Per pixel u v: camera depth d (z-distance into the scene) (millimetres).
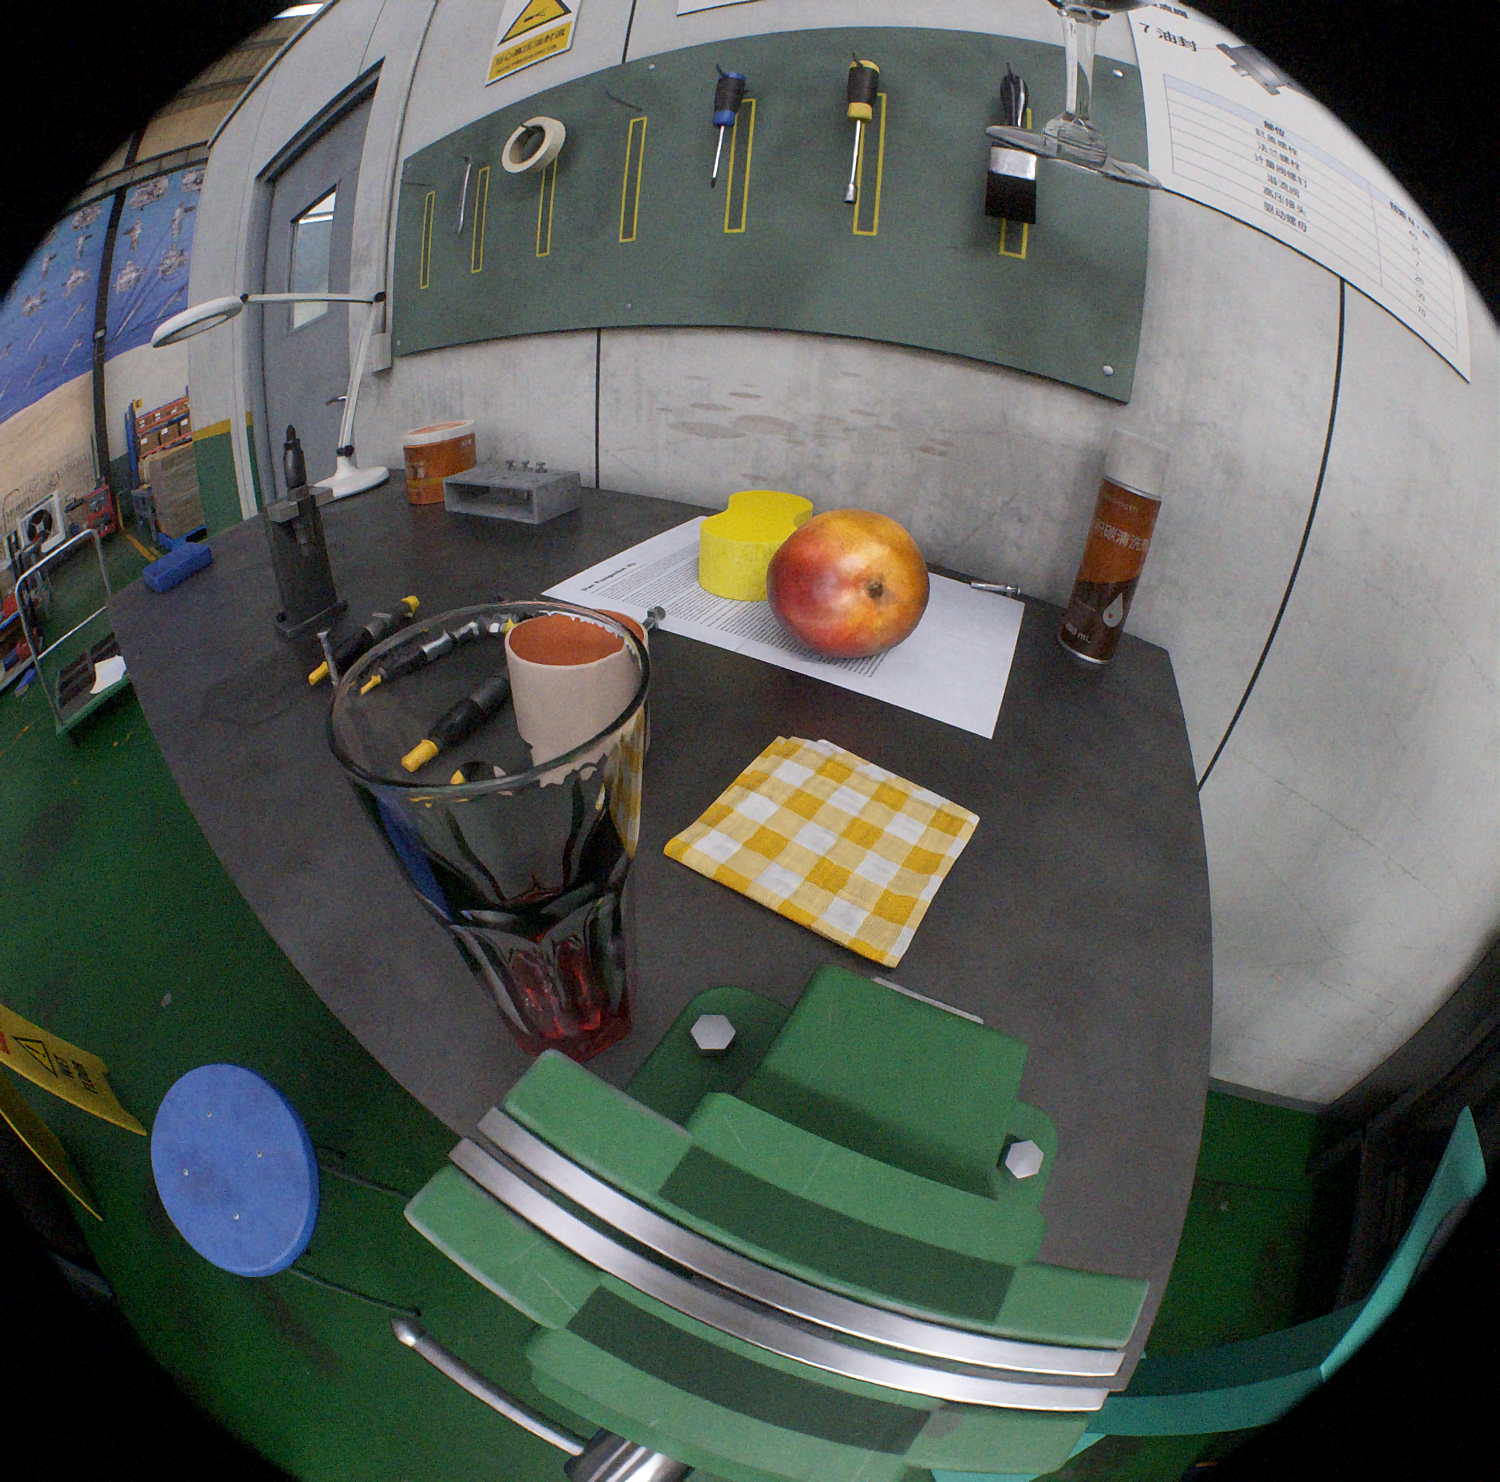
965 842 335
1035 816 360
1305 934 639
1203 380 424
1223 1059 837
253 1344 306
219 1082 440
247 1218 318
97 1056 609
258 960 1013
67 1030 612
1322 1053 684
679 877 309
